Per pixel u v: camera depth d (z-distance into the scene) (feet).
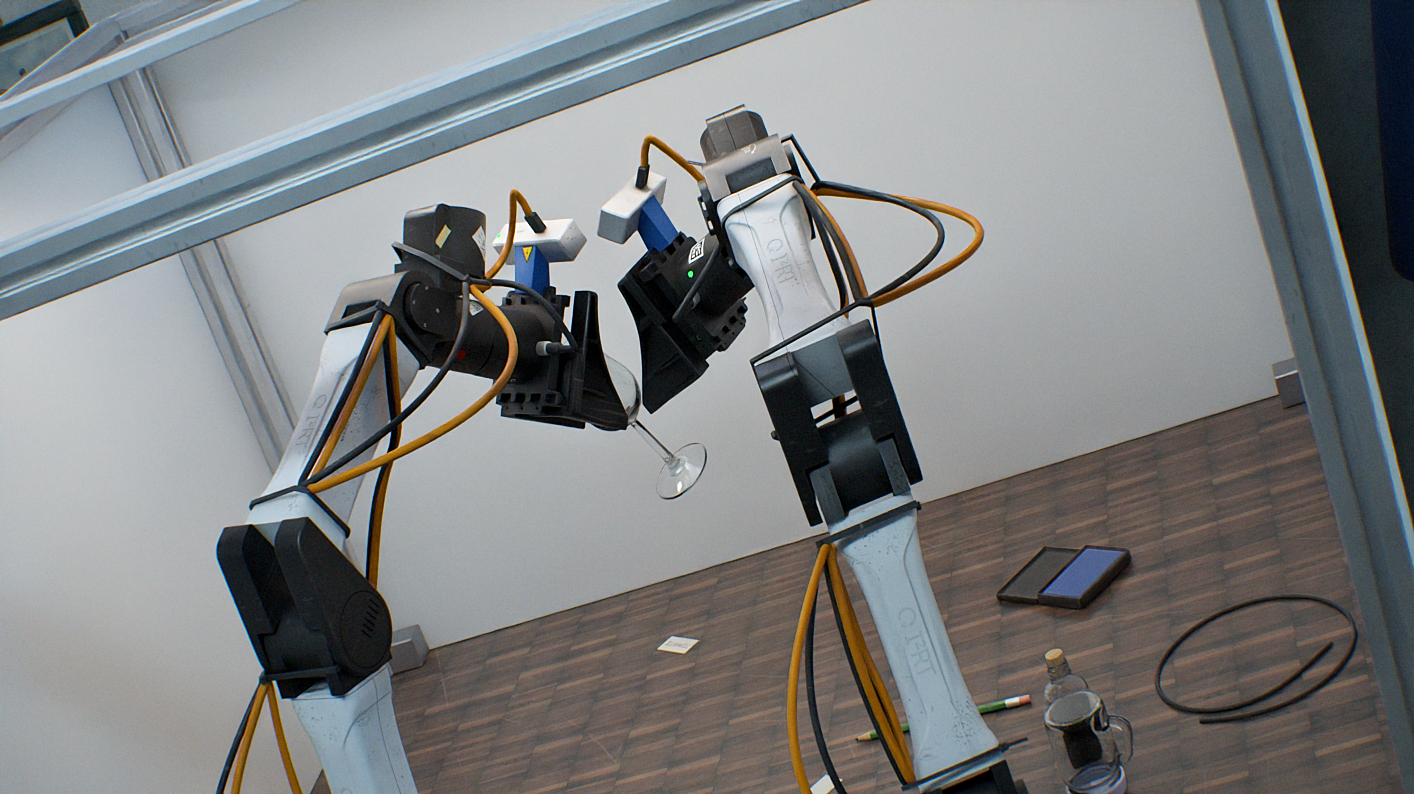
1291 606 6.778
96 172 7.900
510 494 8.650
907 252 8.068
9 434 6.946
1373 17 8.963
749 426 8.402
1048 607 7.367
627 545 8.655
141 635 7.396
